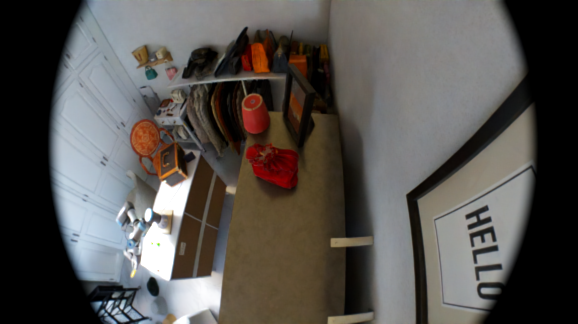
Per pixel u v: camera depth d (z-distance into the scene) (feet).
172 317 4.152
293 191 1.621
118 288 3.377
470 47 0.387
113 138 5.254
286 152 1.414
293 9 4.293
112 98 4.998
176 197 4.087
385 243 1.105
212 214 5.675
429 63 0.687
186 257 3.799
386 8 1.092
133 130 5.572
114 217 5.014
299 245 1.357
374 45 1.459
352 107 2.370
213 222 5.713
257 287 1.160
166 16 4.077
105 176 4.725
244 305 1.067
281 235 1.406
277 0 4.086
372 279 1.183
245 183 1.668
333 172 1.711
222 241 6.323
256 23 4.685
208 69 5.008
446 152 0.588
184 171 4.303
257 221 1.472
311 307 1.066
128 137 6.320
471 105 0.425
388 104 1.251
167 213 3.768
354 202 2.055
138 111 6.907
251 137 1.959
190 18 4.321
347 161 2.566
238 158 8.450
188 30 4.664
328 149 1.853
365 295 1.234
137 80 6.224
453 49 0.488
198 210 4.737
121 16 3.537
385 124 1.314
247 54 4.569
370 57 1.597
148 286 4.472
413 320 0.542
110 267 4.123
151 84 6.529
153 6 3.663
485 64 0.329
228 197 7.384
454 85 0.517
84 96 3.438
